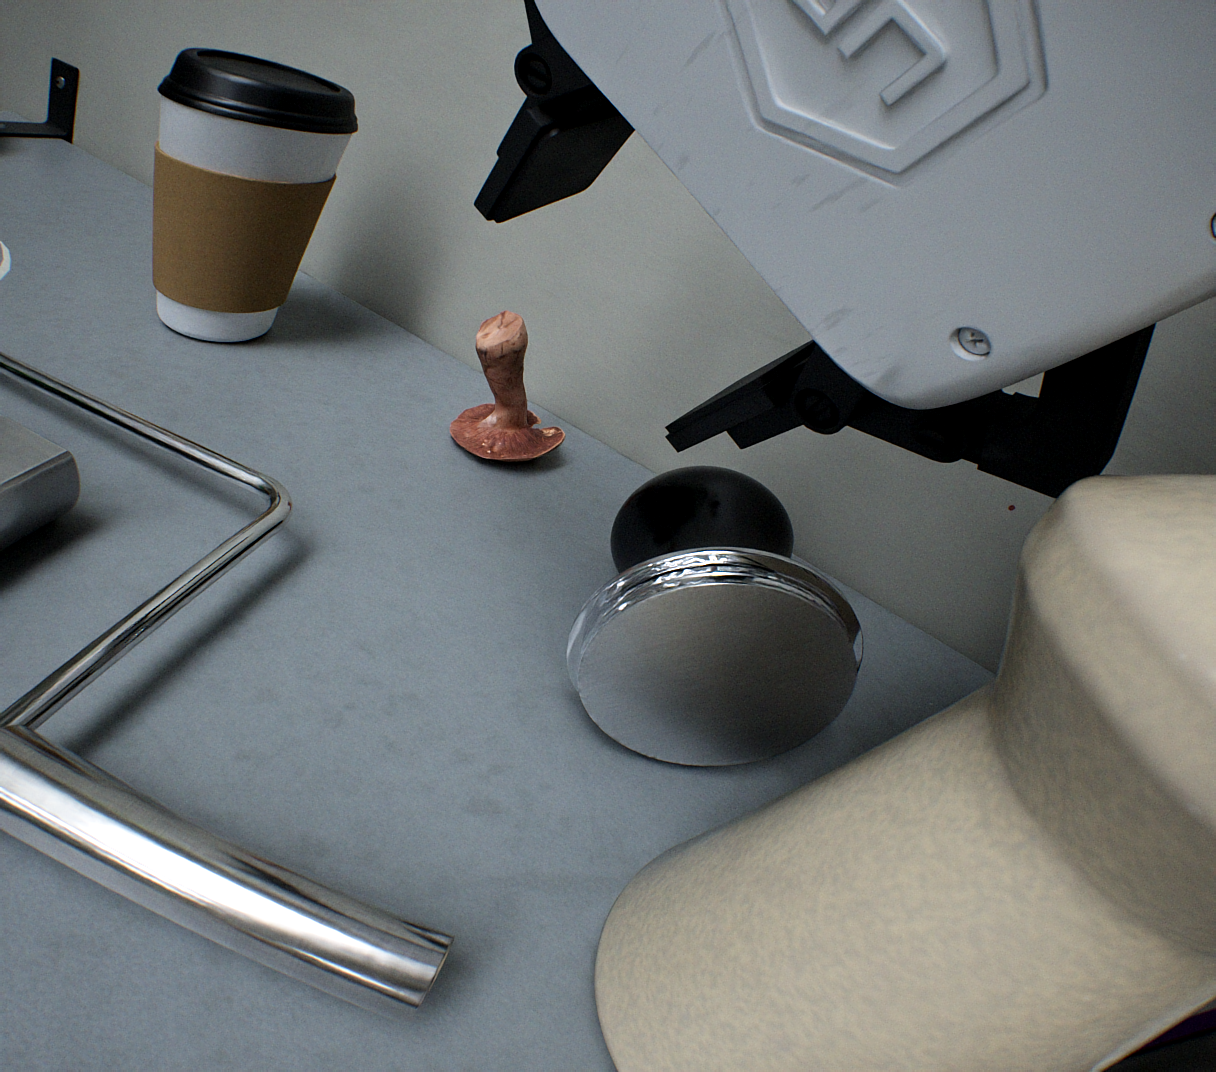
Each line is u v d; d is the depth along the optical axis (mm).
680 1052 92
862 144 82
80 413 203
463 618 194
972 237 80
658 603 149
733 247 257
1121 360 96
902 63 72
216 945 105
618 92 102
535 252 293
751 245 105
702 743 168
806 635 151
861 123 81
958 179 77
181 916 91
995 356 89
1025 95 66
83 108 395
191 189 216
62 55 388
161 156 214
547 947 126
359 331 312
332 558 195
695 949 97
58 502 155
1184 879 51
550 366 310
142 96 367
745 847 105
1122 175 64
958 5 64
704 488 201
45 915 98
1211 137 56
